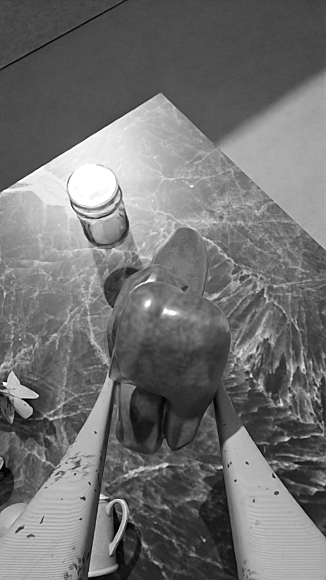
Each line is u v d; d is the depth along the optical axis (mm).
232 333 720
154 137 880
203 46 2099
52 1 2233
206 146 868
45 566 101
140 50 2098
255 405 675
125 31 2150
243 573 105
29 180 846
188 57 2074
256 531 110
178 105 1962
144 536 610
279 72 2024
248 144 1870
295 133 1887
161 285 126
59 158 865
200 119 1928
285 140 1873
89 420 148
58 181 844
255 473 127
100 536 554
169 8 2206
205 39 2117
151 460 648
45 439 662
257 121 1917
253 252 776
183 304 120
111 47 2110
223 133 1895
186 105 1961
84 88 2013
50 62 2080
